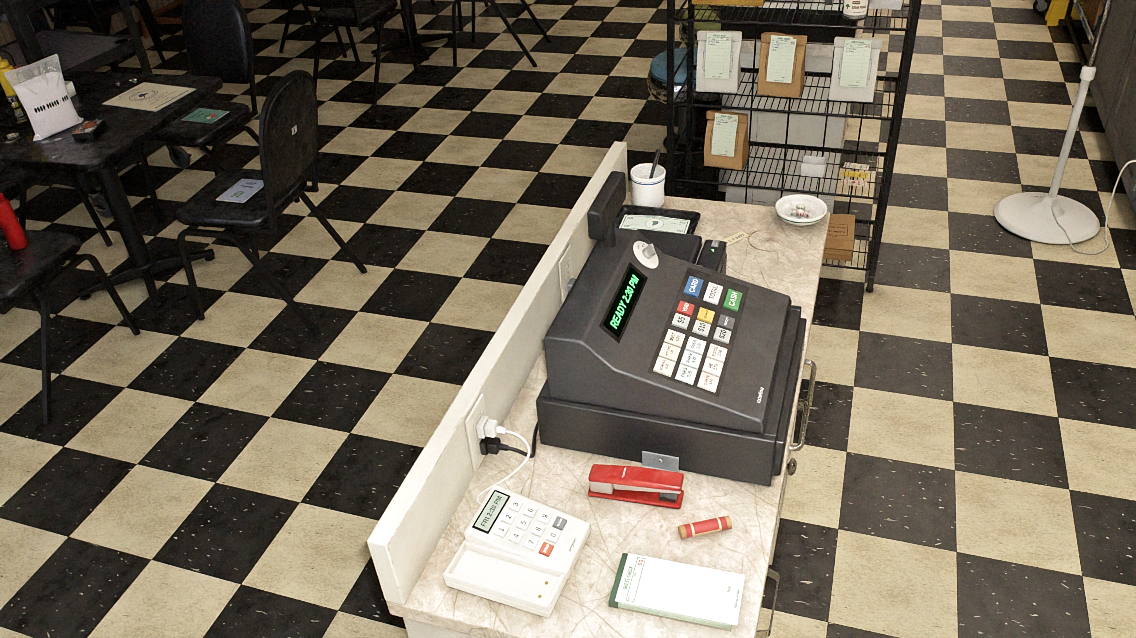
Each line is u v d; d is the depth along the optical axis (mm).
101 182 3388
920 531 2391
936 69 4896
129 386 3125
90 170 2889
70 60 3968
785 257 1922
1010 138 4182
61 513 2656
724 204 2121
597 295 1449
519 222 3855
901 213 3705
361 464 2740
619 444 1447
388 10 5014
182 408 3010
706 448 1391
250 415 2958
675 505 1377
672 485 1356
